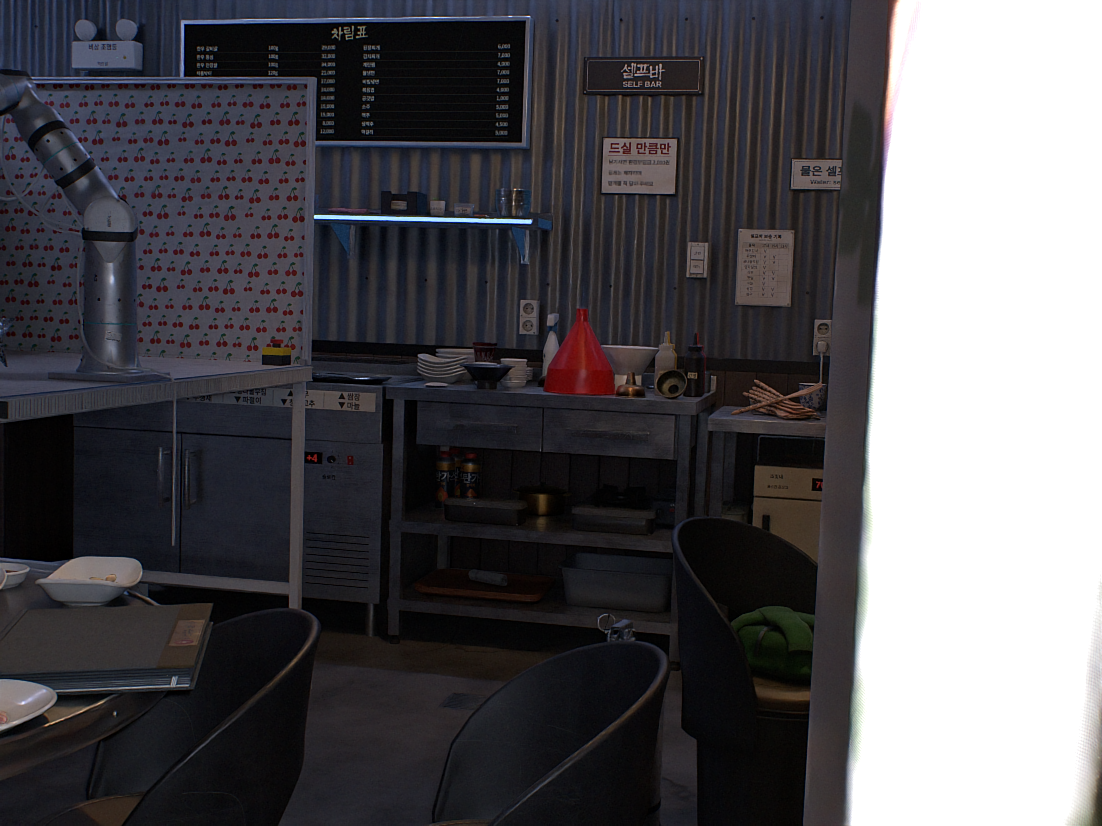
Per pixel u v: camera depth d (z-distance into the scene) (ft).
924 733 0.416
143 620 5.505
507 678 13.341
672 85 15.201
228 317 14.044
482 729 6.268
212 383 11.572
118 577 6.474
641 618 13.971
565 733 6.175
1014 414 0.379
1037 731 0.371
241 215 13.922
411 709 12.240
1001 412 0.384
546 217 15.601
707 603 8.311
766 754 8.356
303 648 5.675
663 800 10.227
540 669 6.232
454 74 15.568
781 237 15.074
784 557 9.430
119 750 6.421
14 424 16.261
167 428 14.783
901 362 0.424
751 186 15.145
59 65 16.922
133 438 14.885
